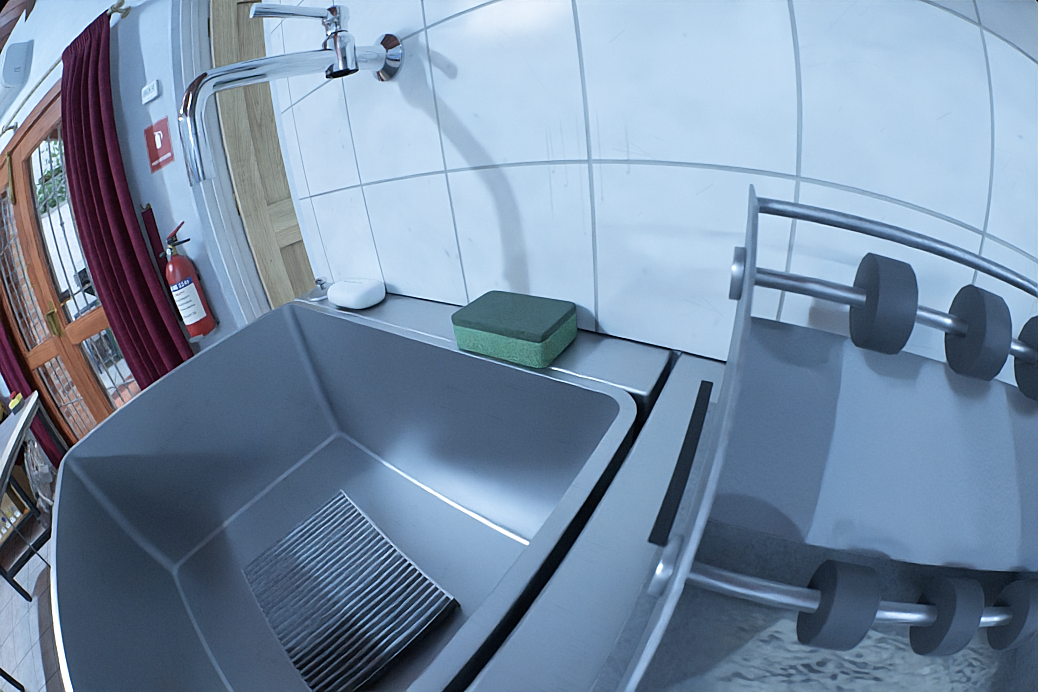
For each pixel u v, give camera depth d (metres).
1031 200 0.062
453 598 0.353
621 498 0.192
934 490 0.091
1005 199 0.082
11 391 0.825
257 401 0.515
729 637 0.109
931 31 0.063
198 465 0.434
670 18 0.168
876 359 0.134
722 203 0.223
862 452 0.117
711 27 0.158
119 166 0.722
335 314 0.458
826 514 0.111
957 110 0.083
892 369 0.128
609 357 0.307
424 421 0.442
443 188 0.350
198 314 1.109
